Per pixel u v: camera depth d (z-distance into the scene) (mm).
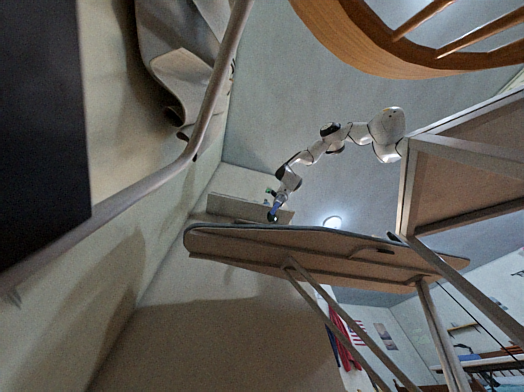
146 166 382
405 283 677
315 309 451
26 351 209
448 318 3665
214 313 547
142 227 428
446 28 1146
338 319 2398
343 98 1404
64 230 103
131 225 377
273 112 1462
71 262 244
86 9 188
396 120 548
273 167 1814
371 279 647
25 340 205
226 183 1365
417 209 389
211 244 488
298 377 474
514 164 180
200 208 989
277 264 571
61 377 275
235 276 682
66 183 87
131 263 415
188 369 424
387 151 609
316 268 596
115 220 319
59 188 85
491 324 3101
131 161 326
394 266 580
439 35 1167
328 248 515
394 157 603
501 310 291
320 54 1219
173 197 603
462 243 2835
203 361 444
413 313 4303
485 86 1371
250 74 1286
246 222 464
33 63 54
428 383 3547
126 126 291
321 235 472
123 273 389
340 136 854
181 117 358
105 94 236
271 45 1182
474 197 398
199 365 435
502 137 304
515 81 1321
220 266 700
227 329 520
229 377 433
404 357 3857
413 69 213
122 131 284
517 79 1313
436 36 1170
